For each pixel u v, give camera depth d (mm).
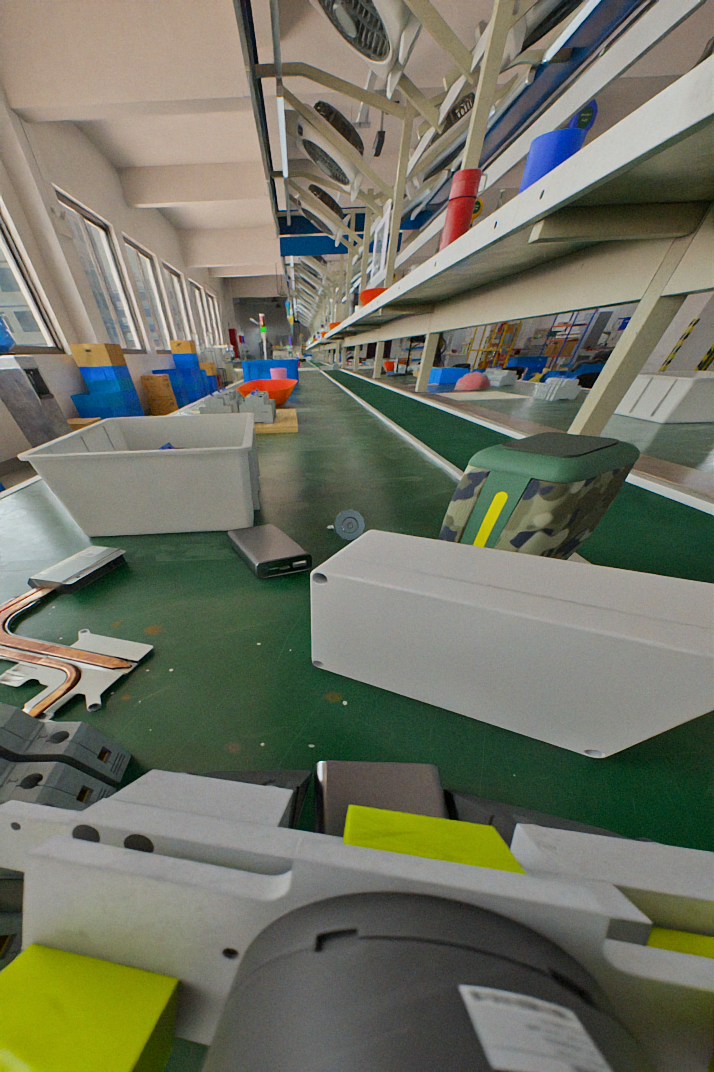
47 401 3108
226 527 391
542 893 51
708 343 4600
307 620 260
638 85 3230
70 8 2878
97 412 4261
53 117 3385
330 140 1765
